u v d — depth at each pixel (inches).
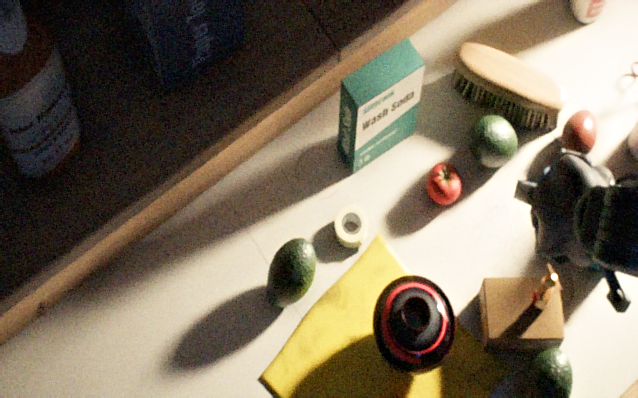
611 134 65.14
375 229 61.97
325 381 57.79
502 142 61.47
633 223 37.70
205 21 39.39
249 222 62.01
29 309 57.75
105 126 40.53
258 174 63.44
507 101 64.46
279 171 63.56
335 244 61.49
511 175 63.74
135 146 40.16
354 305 59.77
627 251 37.76
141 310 59.45
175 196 60.61
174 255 60.99
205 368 58.03
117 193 39.26
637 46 68.11
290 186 63.12
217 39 40.68
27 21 34.34
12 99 34.84
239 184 63.11
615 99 66.28
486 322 57.69
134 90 41.27
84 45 42.17
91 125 40.54
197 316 59.36
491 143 61.26
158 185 39.51
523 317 57.76
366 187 63.19
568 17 69.02
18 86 34.65
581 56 67.68
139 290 59.99
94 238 38.83
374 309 56.89
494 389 57.75
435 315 56.02
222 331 58.99
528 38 68.22
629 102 66.20
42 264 37.94
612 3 69.60
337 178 63.42
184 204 62.01
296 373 57.94
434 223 62.21
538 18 68.94
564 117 65.62
